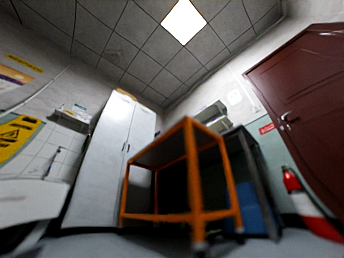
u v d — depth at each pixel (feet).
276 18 5.654
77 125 5.581
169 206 6.190
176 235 3.434
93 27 5.813
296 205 2.528
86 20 5.529
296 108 3.681
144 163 4.766
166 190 7.135
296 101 3.748
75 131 5.388
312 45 3.985
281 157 3.564
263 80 5.127
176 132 3.155
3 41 4.910
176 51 7.405
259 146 4.312
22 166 3.538
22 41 5.335
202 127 2.875
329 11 4.060
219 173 5.148
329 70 3.365
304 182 2.856
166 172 6.366
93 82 7.376
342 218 2.347
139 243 2.367
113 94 6.072
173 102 10.873
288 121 3.770
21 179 2.583
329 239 2.137
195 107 8.270
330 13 4.063
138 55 7.482
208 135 3.311
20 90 4.395
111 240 2.447
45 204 2.641
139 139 5.981
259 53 5.792
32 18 5.513
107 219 3.407
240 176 4.416
